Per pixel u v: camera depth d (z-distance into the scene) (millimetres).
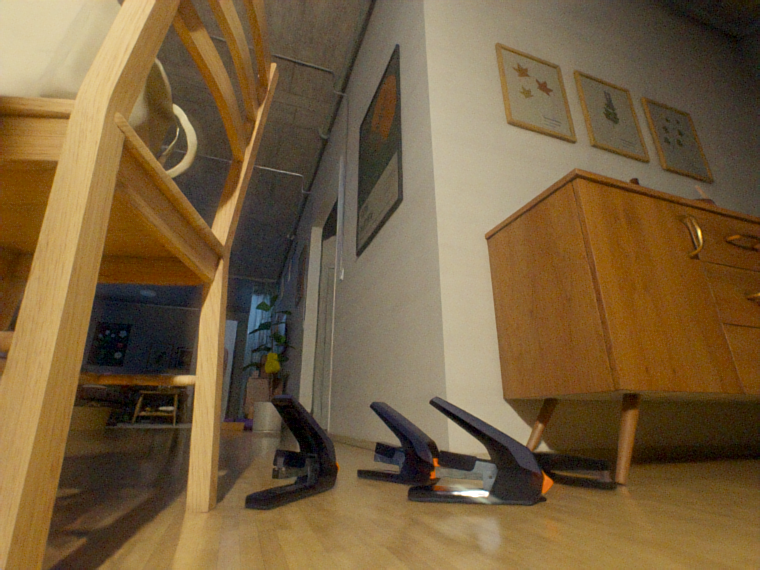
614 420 1364
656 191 1154
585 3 2396
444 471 691
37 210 573
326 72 3415
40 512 282
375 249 2062
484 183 1544
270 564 381
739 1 2819
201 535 471
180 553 410
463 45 1814
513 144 1690
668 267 1067
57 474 300
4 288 699
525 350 1170
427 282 1407
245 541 450
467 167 1542
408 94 1866
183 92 3627
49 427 295
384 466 1151
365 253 2238
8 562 255
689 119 2300
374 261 2053
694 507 635
